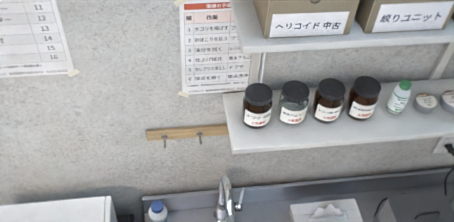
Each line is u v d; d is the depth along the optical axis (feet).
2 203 4.907
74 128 4.192
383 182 5.502
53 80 3.735
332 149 5.007
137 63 3.724
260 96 3.605
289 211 5.320
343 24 2.933
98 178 4.811
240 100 4.007
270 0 2.722
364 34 3.014
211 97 4.138
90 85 3.830
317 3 2.784
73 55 3.575
